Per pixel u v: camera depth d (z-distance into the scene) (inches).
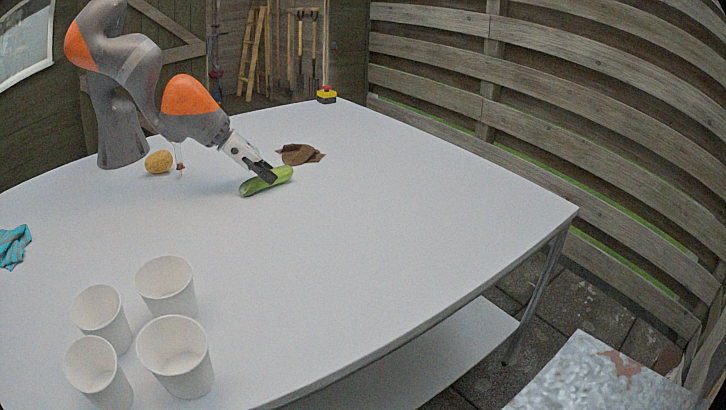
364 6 105.59
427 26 90.72
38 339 17.52
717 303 33.08
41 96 59.93
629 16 45.03
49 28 52.68
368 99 120.51
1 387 9.41
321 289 27.37
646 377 14.17
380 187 41.38
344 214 36.45
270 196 39.01
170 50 75.91
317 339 23.15
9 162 58.07
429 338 48.36
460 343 47.32
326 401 39.20
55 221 32.12
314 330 23.83
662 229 54.35
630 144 58.29
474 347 46.52
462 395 48.90
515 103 81.39
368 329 24.08
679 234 50.15
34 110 59.75
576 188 68.65
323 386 21.78
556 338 56.77
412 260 30.62
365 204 38.18
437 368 43.72
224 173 43.44
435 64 92.86
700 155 39.68
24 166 62.57
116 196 37.85
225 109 168.89
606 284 68.57
